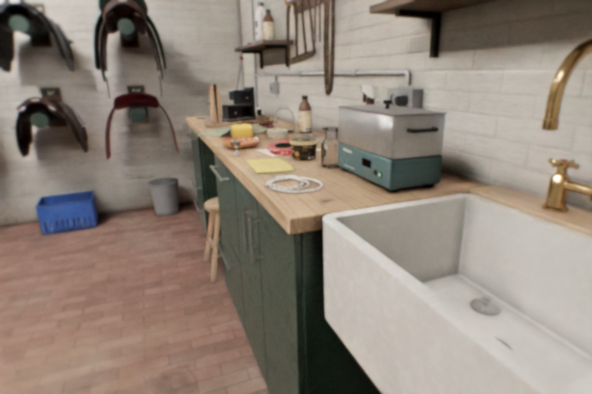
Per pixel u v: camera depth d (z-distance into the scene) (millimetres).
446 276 1063
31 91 3120
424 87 1332
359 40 1688
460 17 1141
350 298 783
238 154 1550
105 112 3368
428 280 1041
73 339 1855
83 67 3213
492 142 1092
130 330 1921
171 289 2293
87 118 3328
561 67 643
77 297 2213
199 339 1854
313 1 2023
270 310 1238
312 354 1030
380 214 921
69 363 1698
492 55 1054
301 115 2093
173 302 2160
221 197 1921
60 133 3281
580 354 766
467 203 1019
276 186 1086
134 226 3266
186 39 3453
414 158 1030
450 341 507
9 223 3319
